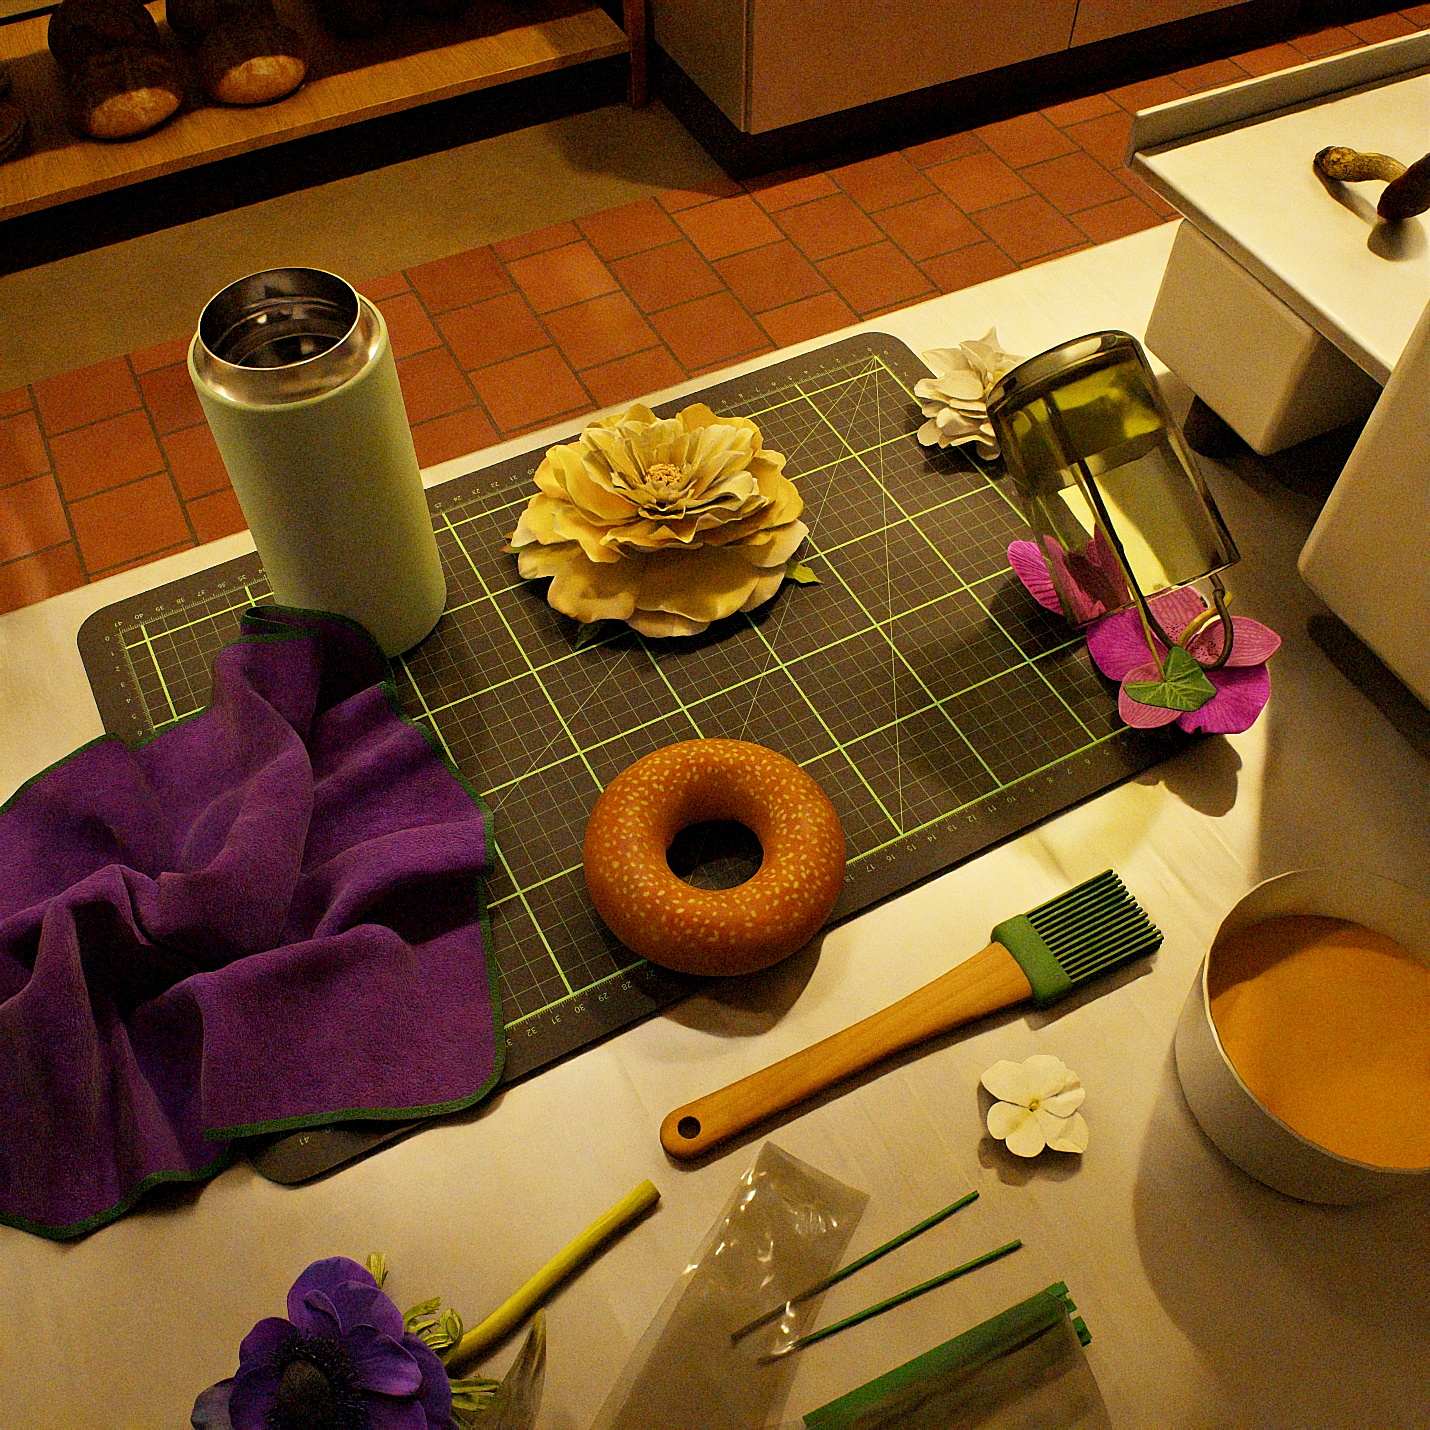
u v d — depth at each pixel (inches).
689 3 88.19
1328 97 27.38
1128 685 20.80
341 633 23.18
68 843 21.99
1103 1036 20.32
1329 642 24.71
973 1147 19.35
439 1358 17.29
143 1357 17.67
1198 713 22.73
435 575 24.00
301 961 19.65
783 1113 19.64
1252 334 25.14
